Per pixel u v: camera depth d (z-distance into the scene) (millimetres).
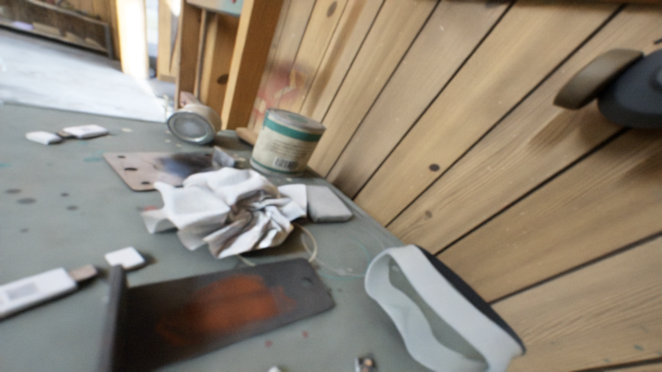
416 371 197
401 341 217
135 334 149
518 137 377
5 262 162
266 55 521
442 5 433
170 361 143
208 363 152
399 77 512
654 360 309
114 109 2238
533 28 350
